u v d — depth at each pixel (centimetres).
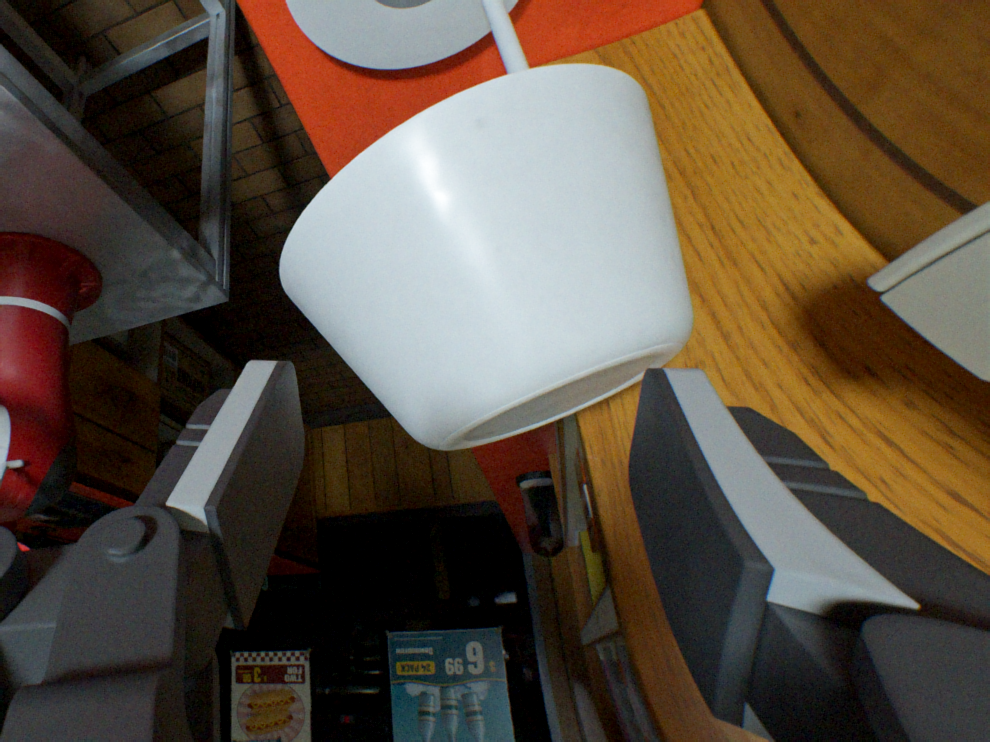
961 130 32.5
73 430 78.6
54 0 140.3
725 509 5.9
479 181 22.7
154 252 87.0
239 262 233.8
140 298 98.0
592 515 69.3
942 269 22.6
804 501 6.4
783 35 40.3
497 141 22.6
